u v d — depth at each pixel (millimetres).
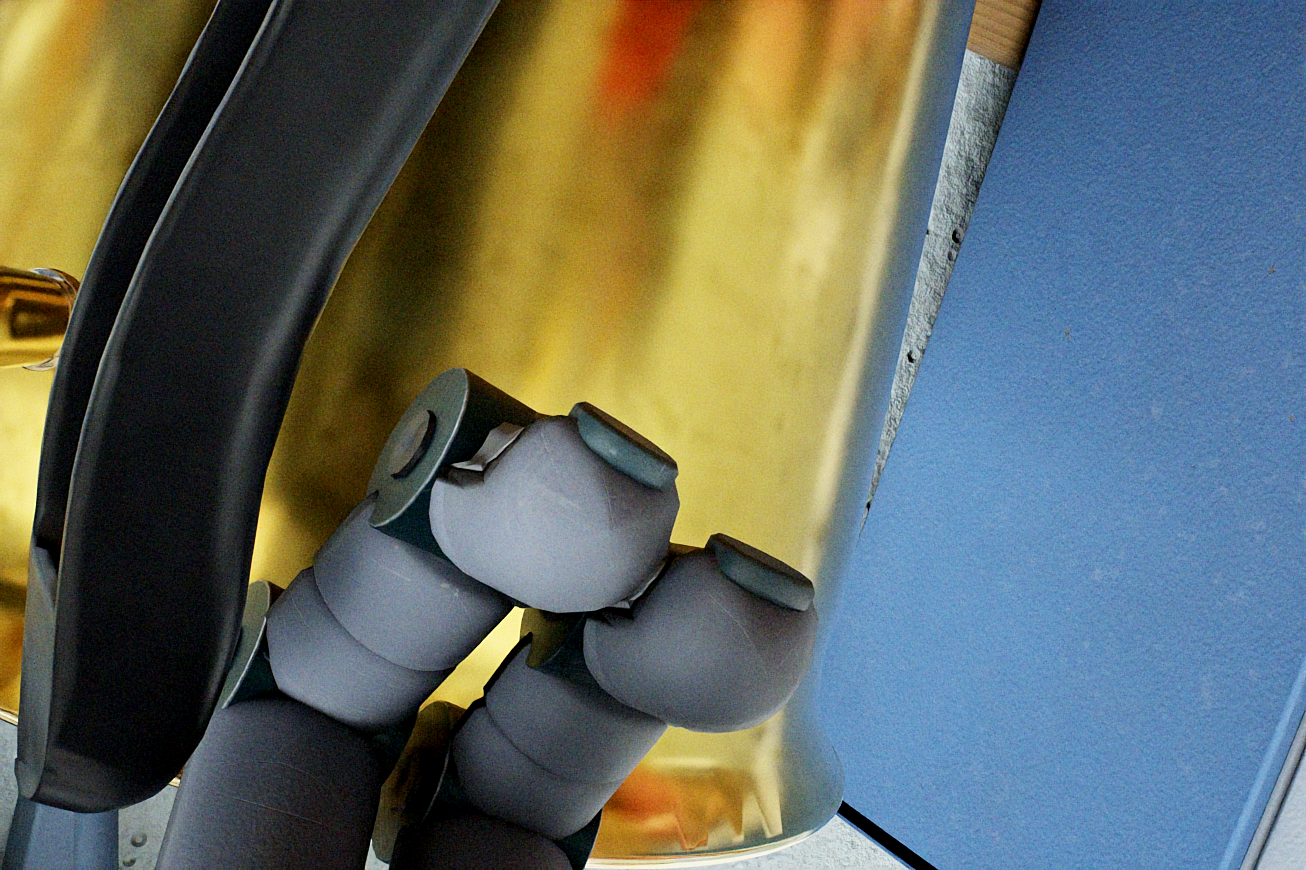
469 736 152
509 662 150
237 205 116
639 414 231
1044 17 521
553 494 124
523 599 128
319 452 216
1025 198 512
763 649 129
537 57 219
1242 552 422
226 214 116
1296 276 425
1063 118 506
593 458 125
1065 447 479
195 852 137
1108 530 460
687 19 226
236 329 119
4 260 221
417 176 217
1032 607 476
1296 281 425
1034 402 492
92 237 217
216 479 121
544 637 147
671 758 245
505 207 220
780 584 131
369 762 150
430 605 142
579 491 124
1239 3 457
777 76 235
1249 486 424
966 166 566
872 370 269
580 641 142
